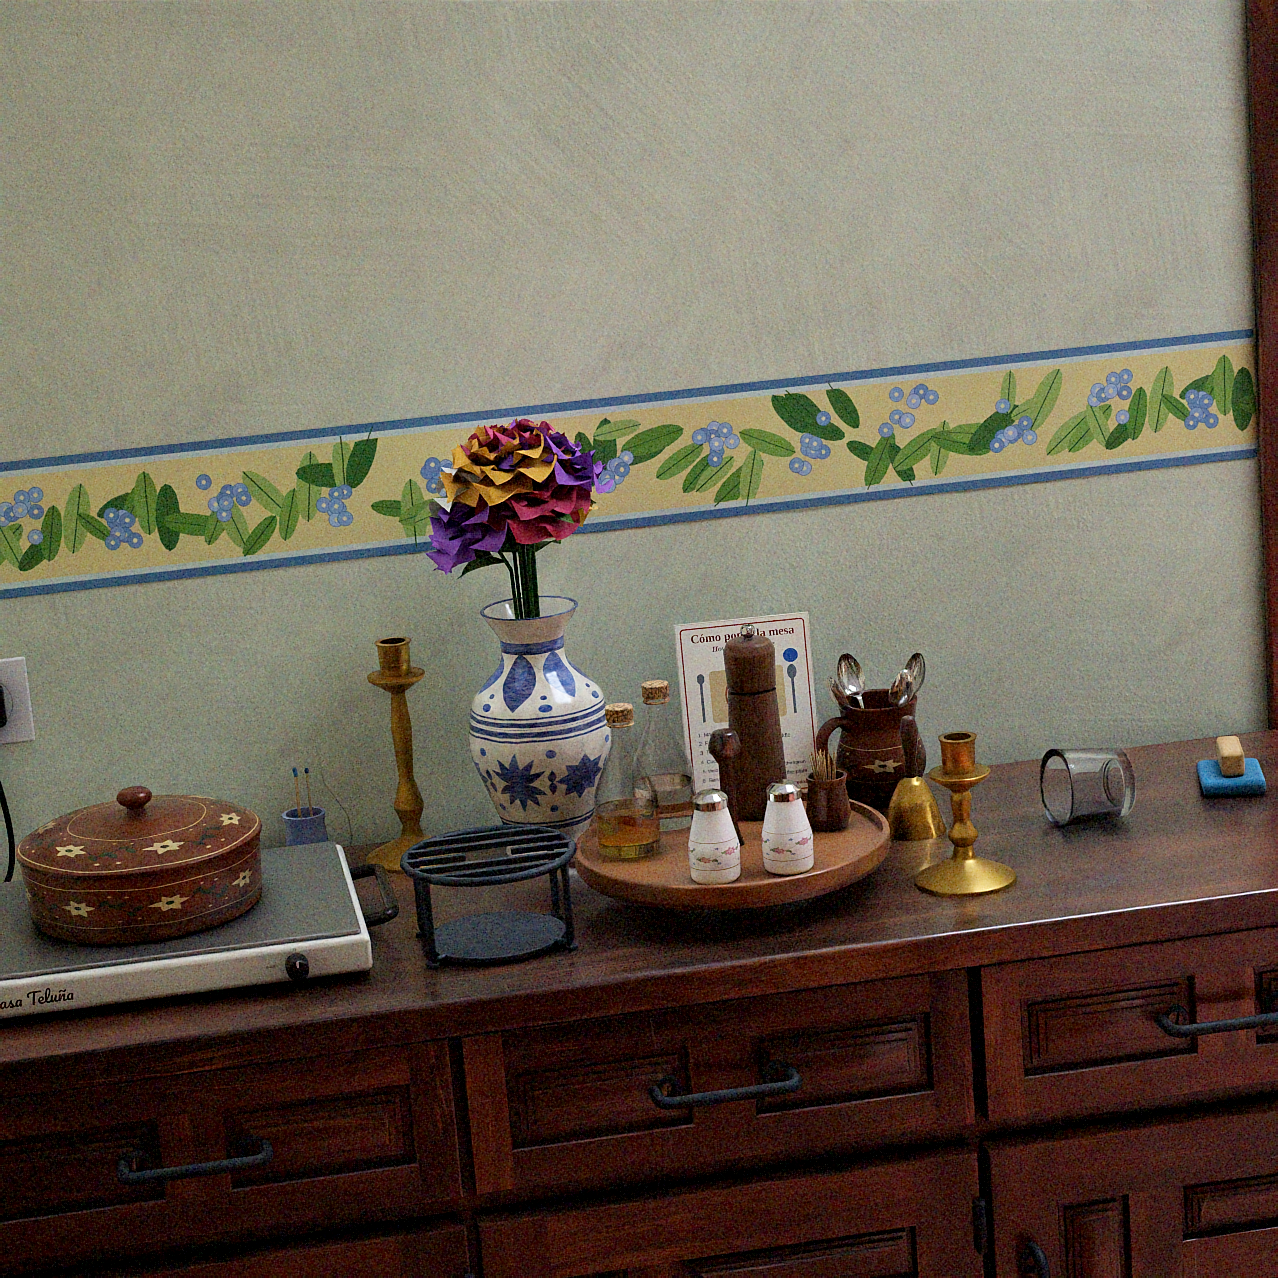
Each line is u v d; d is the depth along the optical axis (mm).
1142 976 2850
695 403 3149
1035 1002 2850
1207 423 3245
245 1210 2754
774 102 3096
